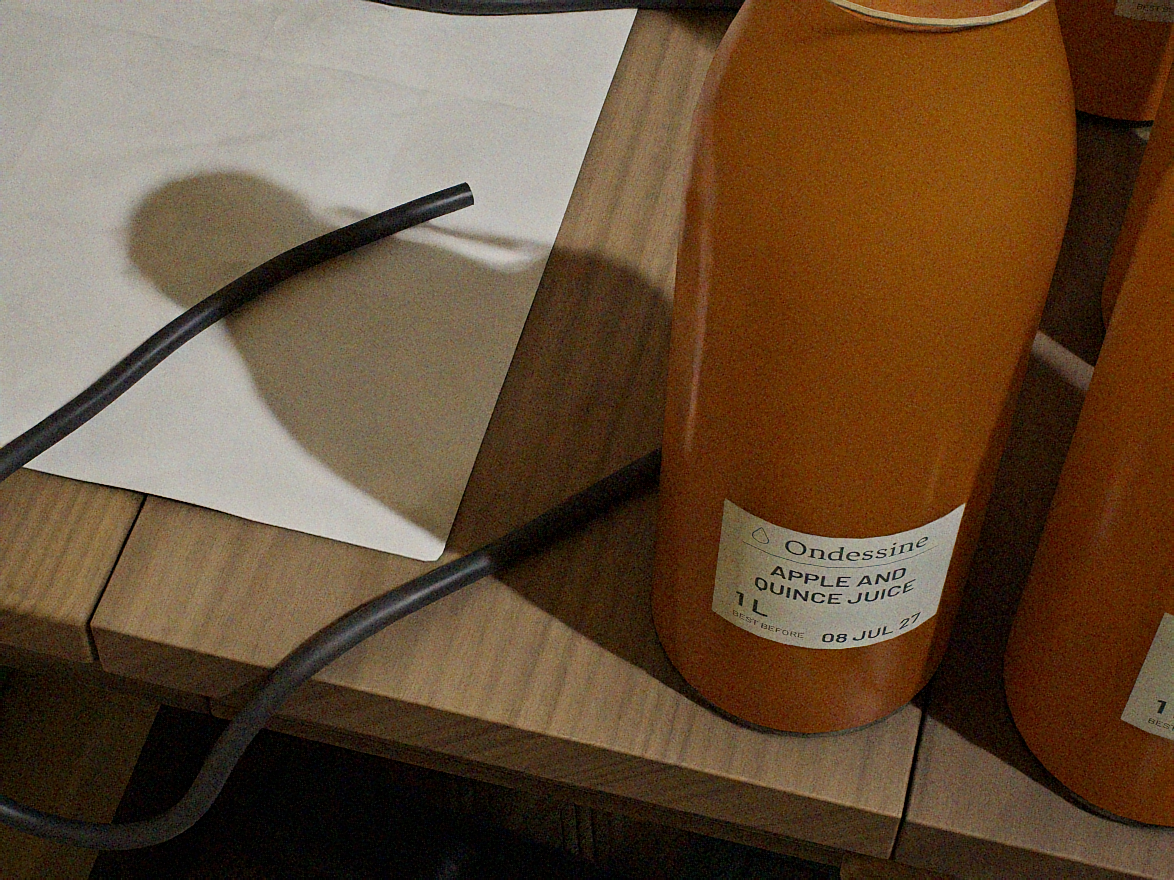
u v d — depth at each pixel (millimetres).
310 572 651
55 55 766
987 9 441
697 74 769
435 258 718
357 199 731
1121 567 534
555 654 637
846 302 475
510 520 663
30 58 766
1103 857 605
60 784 1143
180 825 660
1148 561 524
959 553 573
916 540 548
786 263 474
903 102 444
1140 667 553
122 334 699
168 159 741
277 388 687
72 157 741
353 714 642
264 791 1422
